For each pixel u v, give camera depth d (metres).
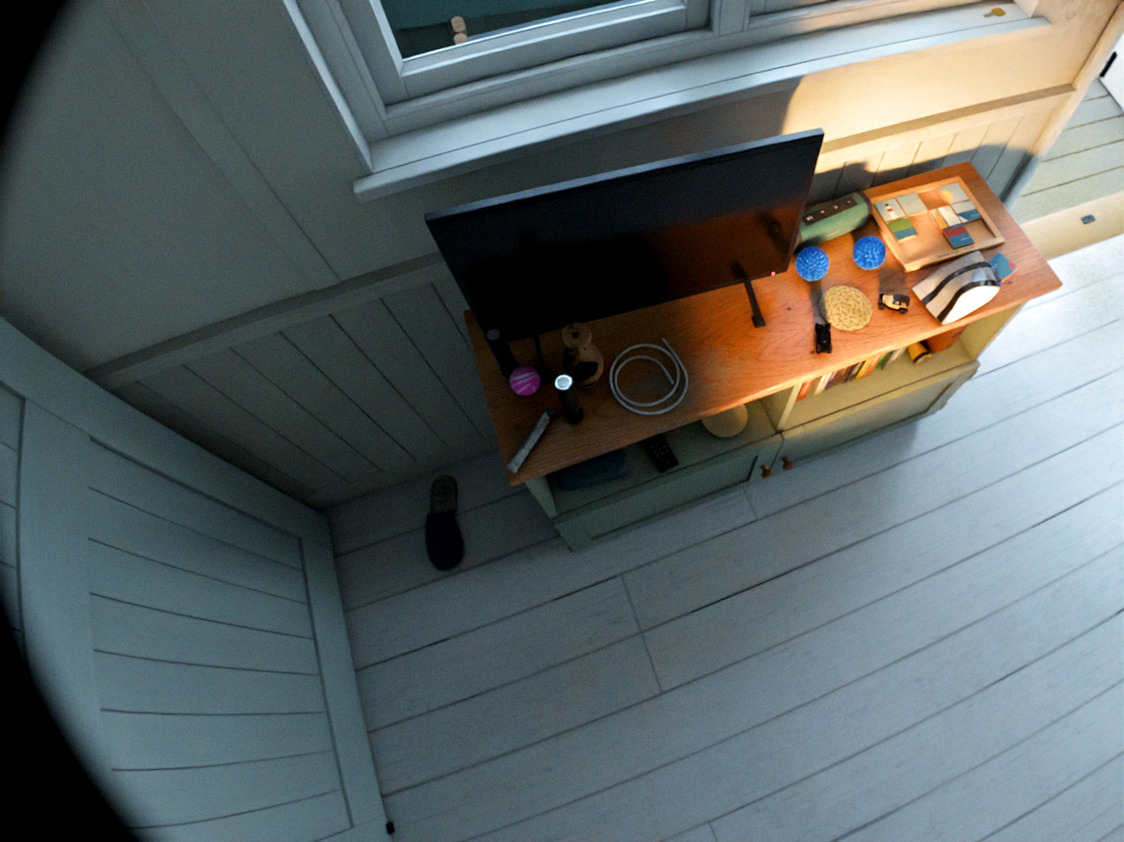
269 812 0.981
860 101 1.139
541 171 1.004
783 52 1.017
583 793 1.418
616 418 1.062
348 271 1.025
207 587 1.072
